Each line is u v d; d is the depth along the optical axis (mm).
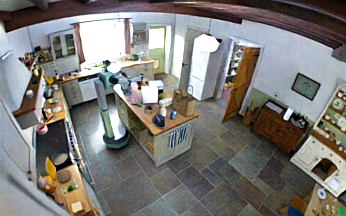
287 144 2941
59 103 2523
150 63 4808
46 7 900
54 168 1403
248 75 3445
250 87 3761
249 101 3936
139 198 2173
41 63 2949
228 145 3269
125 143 2982
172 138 2407
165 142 2426
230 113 3889
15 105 888
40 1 591
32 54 2241
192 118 2513
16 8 777
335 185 1229
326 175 2257
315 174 2443
